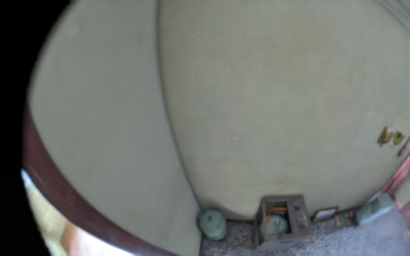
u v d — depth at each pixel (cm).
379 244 103.2
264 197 125.1
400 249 71.4
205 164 97.2
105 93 26.4
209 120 75.1
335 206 153.7
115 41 22.8
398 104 59.2
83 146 19.6
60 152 10.8
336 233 143.5
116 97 32.1
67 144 13.4
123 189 36.7
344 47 46.3
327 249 125.7
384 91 56.2
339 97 63.8
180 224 86.8
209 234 118.4
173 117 73.6
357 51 45.8
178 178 91.2
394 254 71.6
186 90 64.1
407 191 131.6
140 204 46.0
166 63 54.3
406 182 140.5
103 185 26.7
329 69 55.0
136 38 32.3
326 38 45.4
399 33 27.0
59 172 9.5
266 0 37.0
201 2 36.9
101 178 26.2
